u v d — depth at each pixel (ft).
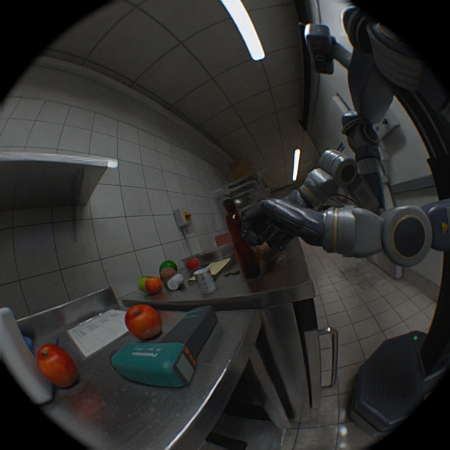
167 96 3.821
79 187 1.123
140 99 3.054
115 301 1.598
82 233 1.519
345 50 0.370
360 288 3.707
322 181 0.802
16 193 0.451
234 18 1.121
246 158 6.827
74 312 1.018
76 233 1.343
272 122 7.359
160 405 0.229
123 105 2.542
